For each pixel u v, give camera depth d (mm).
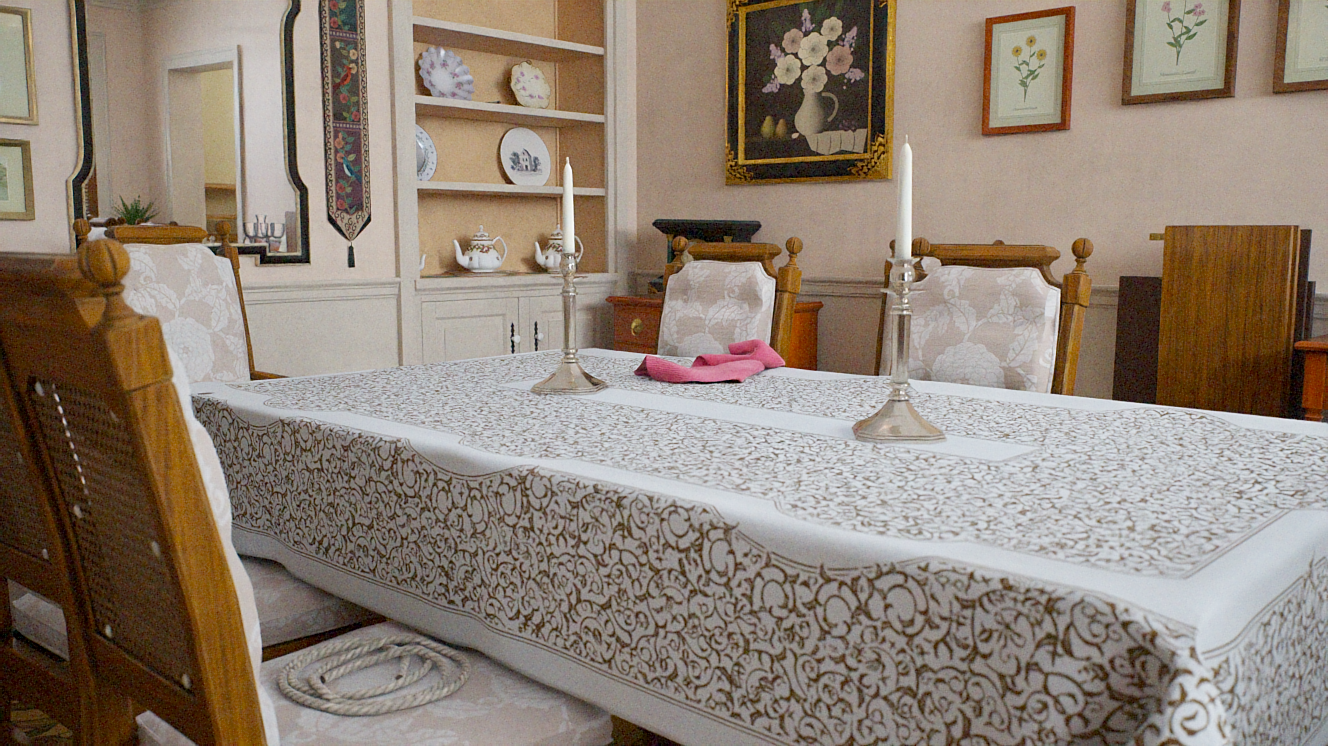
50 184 2980
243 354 2874
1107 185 3266
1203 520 1096
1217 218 3066
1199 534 1045
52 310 1002
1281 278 2743
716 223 4011
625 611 1203
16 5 2884
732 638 1100
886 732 981
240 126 3330
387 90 3705
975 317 2091
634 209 4603
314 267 3568
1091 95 3273
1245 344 2817
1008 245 2110
